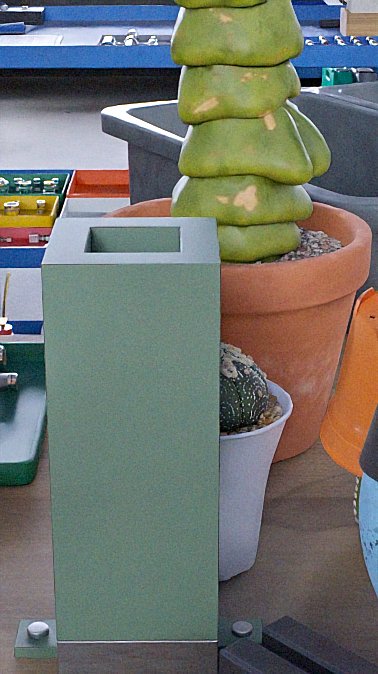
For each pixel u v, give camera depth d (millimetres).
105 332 522
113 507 549
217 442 539
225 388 626
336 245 805
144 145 1374
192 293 517
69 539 553
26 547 697
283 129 732
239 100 730
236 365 637
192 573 560
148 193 1425
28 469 759
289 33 731
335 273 737
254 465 638
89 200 2504
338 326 772
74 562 557
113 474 543
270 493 755
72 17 2623
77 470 543
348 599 648
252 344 740
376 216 1072
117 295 517
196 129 751
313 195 1103
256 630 611
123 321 521
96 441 538
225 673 531
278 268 717
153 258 519
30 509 737
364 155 1474
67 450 539
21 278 3784
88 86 6892
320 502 745
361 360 625
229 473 632
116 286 516
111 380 529
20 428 833
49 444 539
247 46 718
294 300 727
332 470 783
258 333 737
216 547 555
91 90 6776
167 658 574
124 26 2544
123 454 540
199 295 517
